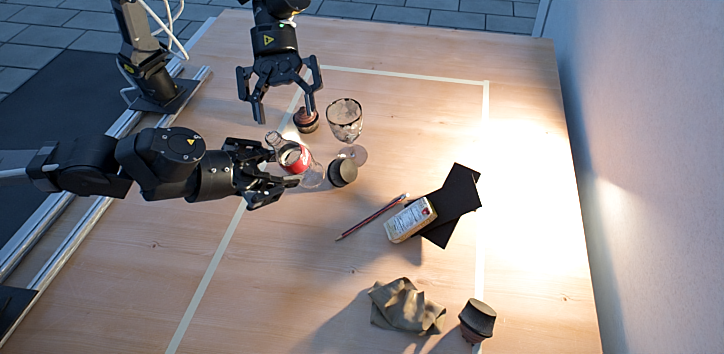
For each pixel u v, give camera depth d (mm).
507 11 2920
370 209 887
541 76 1214
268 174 648
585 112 1069
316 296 757
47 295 746
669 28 673
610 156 869
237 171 625
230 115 1070
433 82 1182
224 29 1336
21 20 2683
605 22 986
